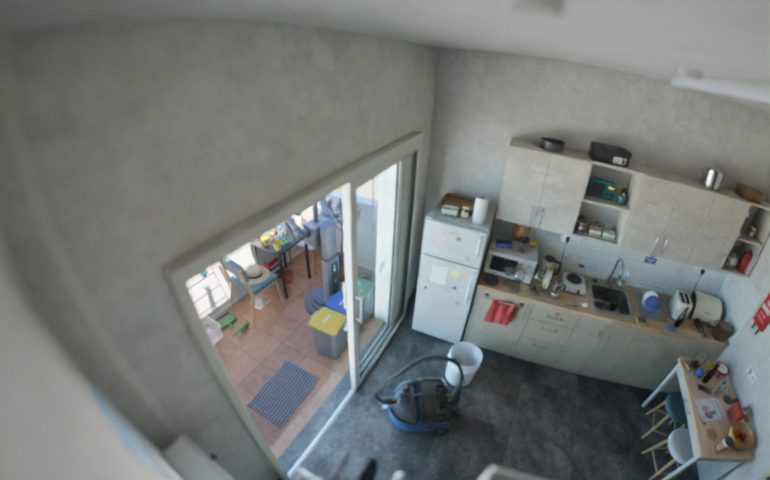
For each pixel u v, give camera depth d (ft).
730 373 4.676
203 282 9.931
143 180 2.439
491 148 9.097
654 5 1.114
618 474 4.984
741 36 0.943
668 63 2.928
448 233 8.521
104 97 1.934
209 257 3.068
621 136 7.077
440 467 6.141
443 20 3.167
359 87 5.458
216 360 3.336
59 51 1.489
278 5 2.341
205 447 3.490
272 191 4.096
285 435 6.852
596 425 6.542
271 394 7.998
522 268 8.563
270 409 7.528
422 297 9.828
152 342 2.705
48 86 1.491
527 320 8.453
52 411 0.595
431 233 8.786
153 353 2.719
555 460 5.862
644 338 6.675
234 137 3.325
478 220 8.370
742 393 3.889
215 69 2.863
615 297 8.156
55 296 1.751
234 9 2.315
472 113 8.986
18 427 0.323
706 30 1.139
